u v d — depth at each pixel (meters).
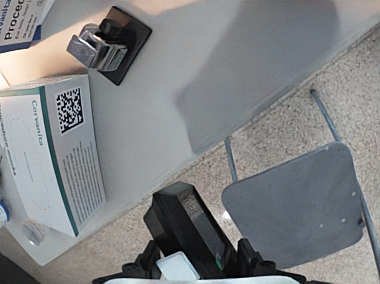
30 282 2.424
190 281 0.102
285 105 0.933
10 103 0.208
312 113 0.915
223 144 1.061
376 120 0.841
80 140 0.266
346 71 0.810
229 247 0.182
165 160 0.285
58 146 0.229
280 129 0.975
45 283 2.422
